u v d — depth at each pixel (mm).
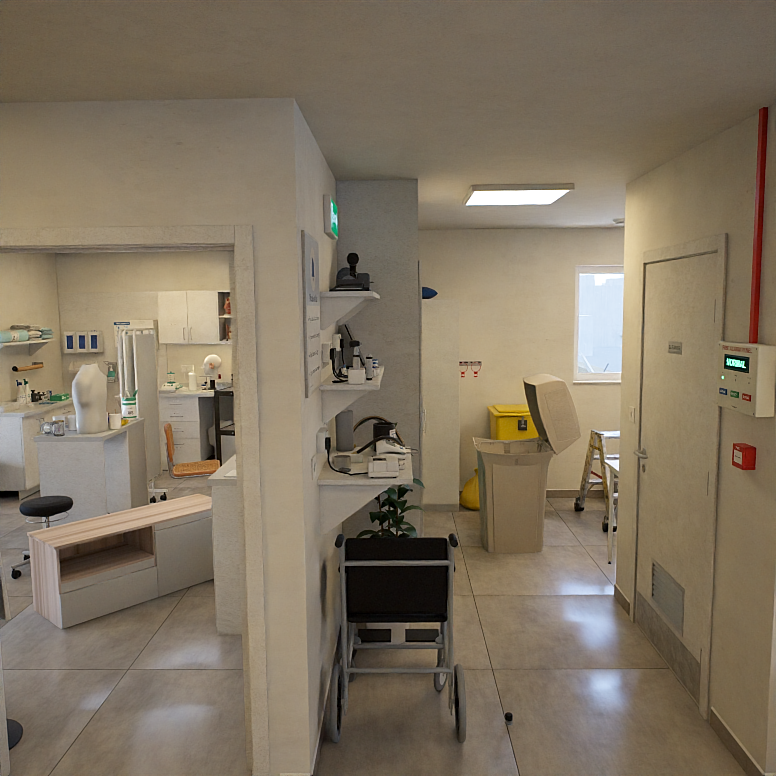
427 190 4327
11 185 2442
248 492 2533
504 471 5182
